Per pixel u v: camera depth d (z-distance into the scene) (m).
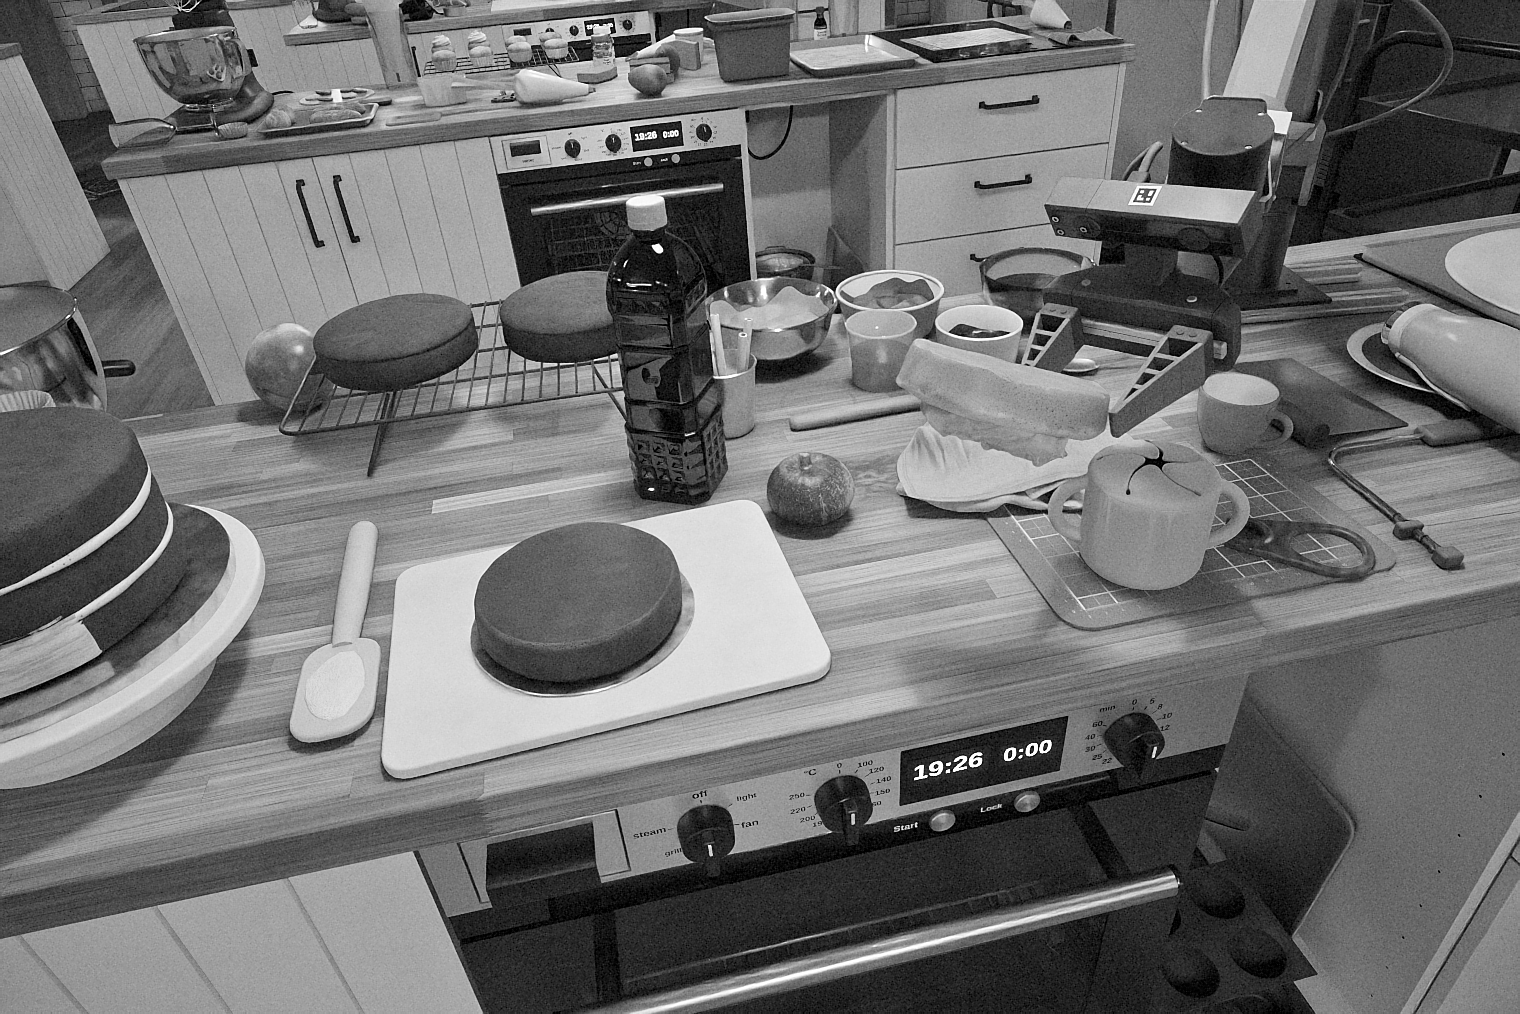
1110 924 0.861
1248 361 0.990
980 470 0.819
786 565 0.743
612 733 0.624
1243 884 1.324
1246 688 1.355
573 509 0.845
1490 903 1.025
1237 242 0.547
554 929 0.699
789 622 0.688
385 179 2.254
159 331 3.730
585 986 0.745
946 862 0.755
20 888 0.556
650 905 0.707
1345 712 1.166
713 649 0.669
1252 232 0.552
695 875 0.699
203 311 2.329
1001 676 0.644
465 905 0.662
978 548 0.761
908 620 0.696
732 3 3.621
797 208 3.101
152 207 2.184
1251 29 0.719
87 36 4.989
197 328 2.348
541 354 0.900
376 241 2.324
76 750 0.621
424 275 2.392
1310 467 0.823
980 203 2.594
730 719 0.628
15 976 0.611
